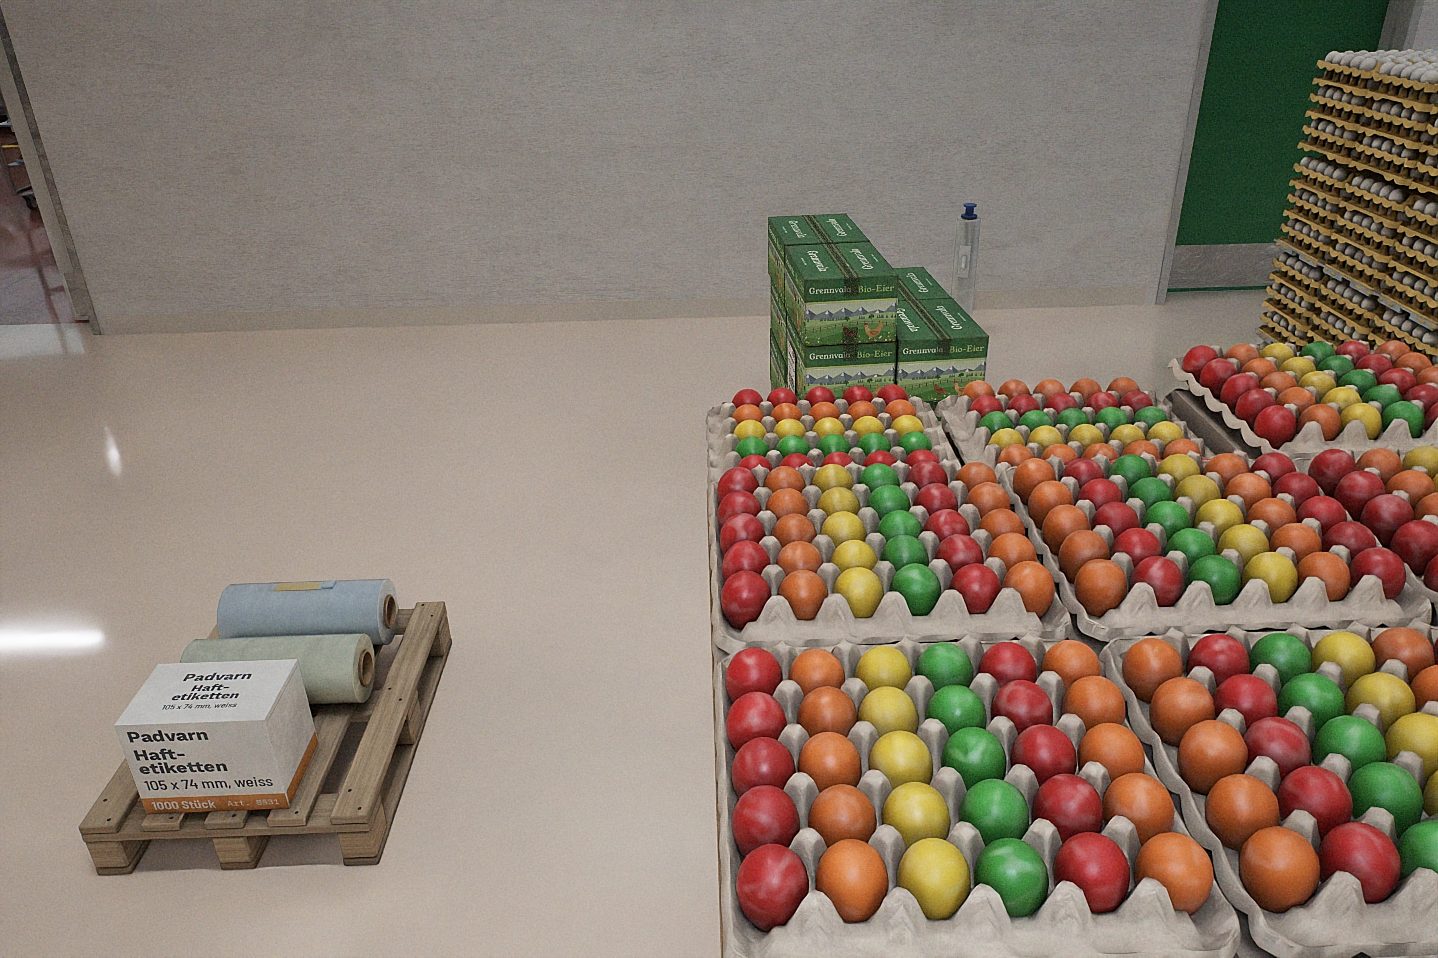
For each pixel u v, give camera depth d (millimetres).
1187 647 812
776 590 898
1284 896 609
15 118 5097
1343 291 3244
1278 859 608
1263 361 1275
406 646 2731
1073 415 1273
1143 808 647
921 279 3986
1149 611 865
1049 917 599
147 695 2194
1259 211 5437
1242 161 5317
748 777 685
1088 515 987
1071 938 594
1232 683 746
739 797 699
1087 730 739
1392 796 652
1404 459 1072
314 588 2670
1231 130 5245
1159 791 653
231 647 2468
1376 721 722
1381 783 657
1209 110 5197
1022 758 697
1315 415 1150
